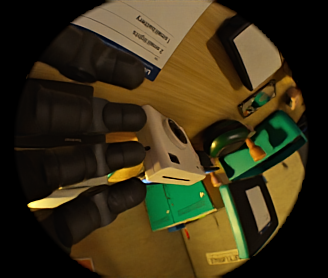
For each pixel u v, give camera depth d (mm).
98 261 1040
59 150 62
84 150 71
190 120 282
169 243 1476
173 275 1237
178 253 1439
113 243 1216
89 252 1057
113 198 74
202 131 332
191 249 1461
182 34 144
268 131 367
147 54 153
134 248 1275
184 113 259
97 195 70
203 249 1321
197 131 326
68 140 150
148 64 163
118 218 1402
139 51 148
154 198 1429
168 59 166
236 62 173
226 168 482
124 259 1161
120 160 84
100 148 79
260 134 387
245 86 227
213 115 292
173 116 257
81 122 62
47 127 50
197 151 412
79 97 63
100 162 78
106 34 123
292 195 752
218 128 296
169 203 1202
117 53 54
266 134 371
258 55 162
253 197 516
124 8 108
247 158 418
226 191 472
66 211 56
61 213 54
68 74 53
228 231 1129
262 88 255
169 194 1216
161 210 1296
